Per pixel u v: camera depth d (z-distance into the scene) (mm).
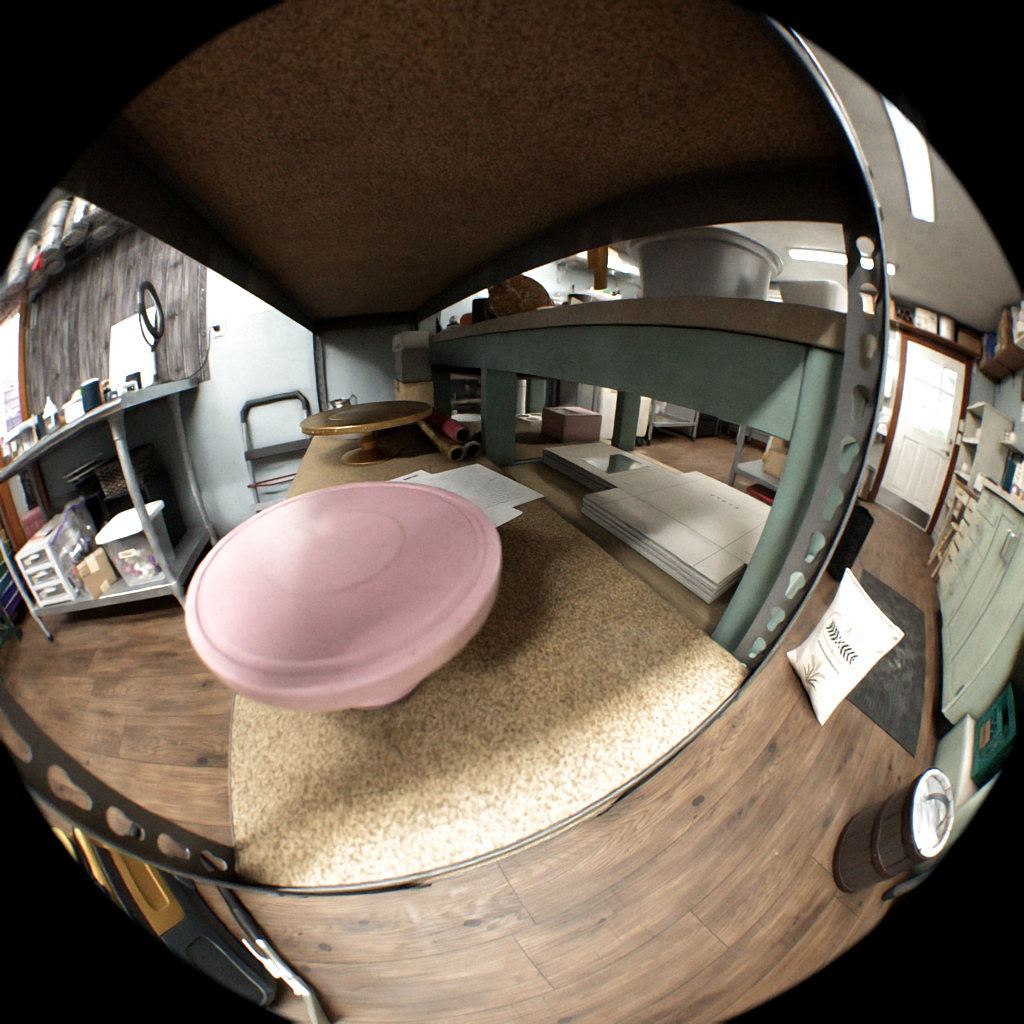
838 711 526
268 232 230
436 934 208
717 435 3990
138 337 602
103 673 420
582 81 67
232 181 101
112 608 697
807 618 927
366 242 361
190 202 91
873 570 1122
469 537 210
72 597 416
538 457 1003
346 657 120
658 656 260
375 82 57
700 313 251
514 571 377
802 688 658
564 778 166
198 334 799
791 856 215
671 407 3770
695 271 271
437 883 325
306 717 189
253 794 116
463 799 152
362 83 54
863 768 308
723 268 251
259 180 121
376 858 104
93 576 497
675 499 651
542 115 109
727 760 533
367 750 176
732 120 60
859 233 64
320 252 357
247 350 958
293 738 169
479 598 159
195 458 1006
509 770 173
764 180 103
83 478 503
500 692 233
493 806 148
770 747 524
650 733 192
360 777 155
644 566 508
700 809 435
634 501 636
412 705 216
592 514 640
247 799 110
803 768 423
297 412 1185
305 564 174
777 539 235
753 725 603
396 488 278
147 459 742
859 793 248
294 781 138
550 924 240
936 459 1257
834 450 148
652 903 249
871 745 354
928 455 1361
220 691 623
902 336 1280
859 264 79
